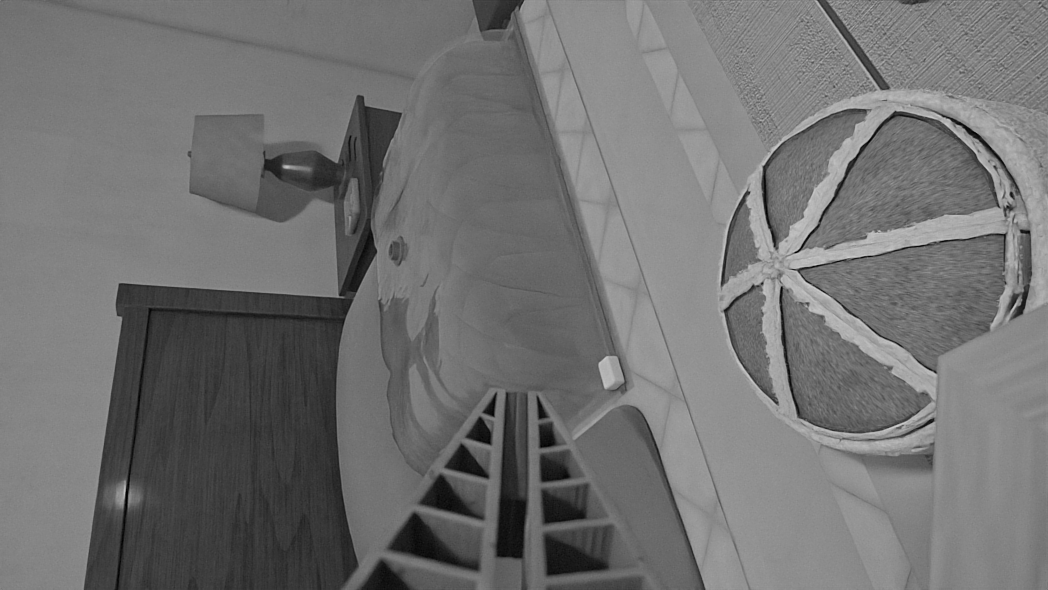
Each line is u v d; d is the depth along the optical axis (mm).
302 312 1840
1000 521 99
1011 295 293
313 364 1787
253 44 2491
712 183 630
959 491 104
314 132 2363
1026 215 301
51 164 1877
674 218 678
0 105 1914
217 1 2322
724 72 625
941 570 106
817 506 497
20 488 1417
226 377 1670
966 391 105
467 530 79
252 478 1560
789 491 522
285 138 2292
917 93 349
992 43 401
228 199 1841
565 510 90
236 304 1772
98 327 1678
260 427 1635
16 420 1486
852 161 347
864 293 325
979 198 304
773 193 391
